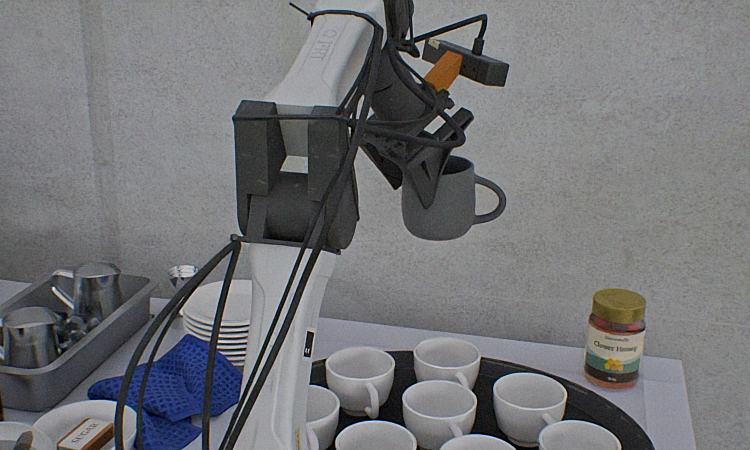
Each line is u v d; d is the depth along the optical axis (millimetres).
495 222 1411
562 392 1063
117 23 1440
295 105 742
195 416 1115
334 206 660
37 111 1520
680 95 1283
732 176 1305
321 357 1266
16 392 1105
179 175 1505
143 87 1467
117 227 1566
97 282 1270
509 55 1320
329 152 725
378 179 1426
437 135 996
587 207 1373
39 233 1598
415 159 977
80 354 1167
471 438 966
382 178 1424
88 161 1535
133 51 1450
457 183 1043
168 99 1464
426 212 1052
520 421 1027
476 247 1431
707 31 1247
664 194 1336
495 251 1427
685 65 1269
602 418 1119
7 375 1079
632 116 1311
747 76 1255
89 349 1188
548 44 1305
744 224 1325
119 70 1467
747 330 1375
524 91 1333
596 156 1344
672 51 1267
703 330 1390
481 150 1375
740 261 1345
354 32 820
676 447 1073
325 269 767
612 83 1303
